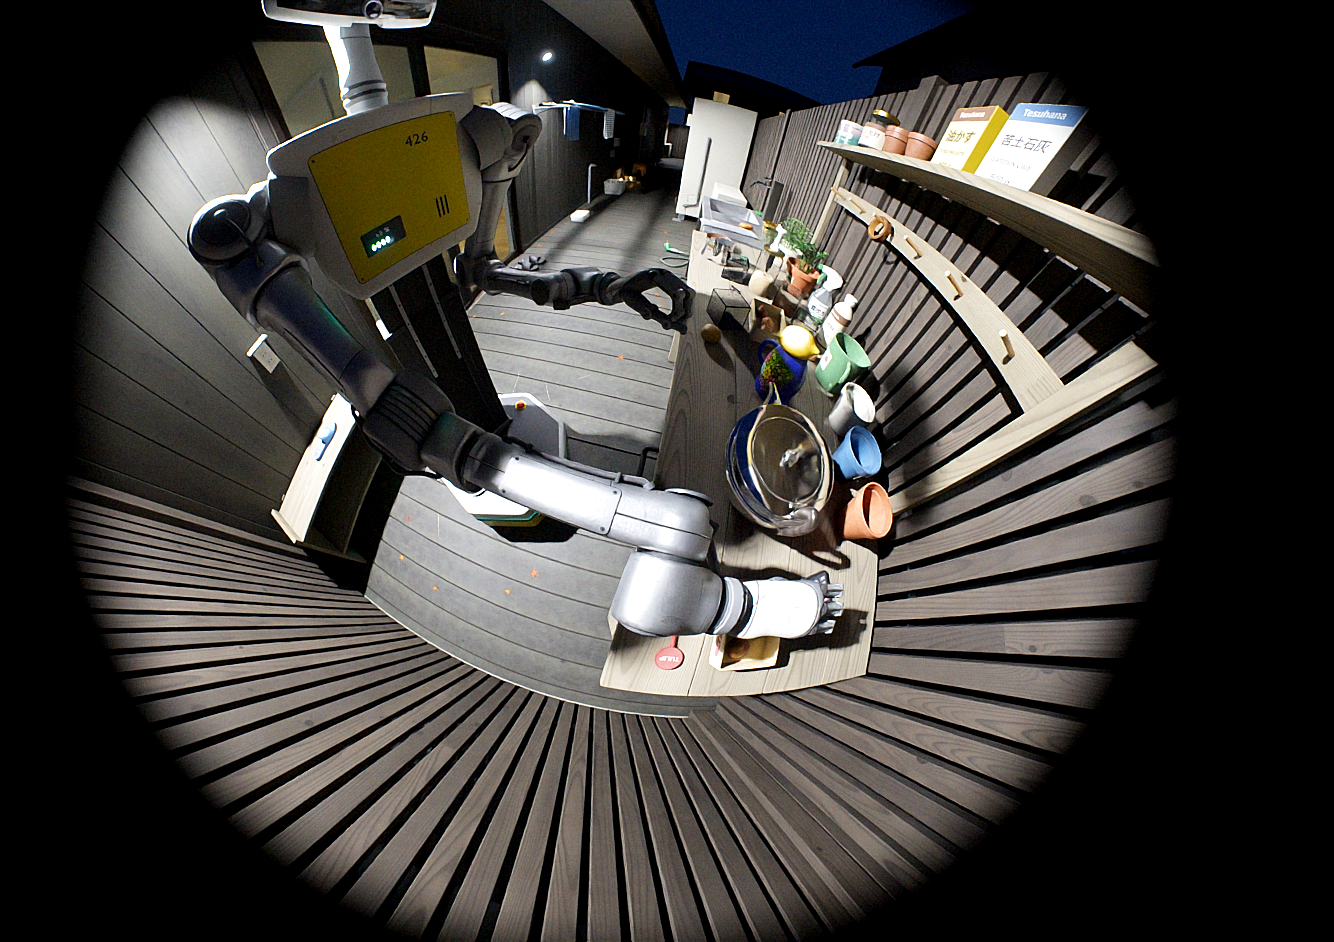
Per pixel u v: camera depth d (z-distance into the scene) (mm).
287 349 589
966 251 210
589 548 1160
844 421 509
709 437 528
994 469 664
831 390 563
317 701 162
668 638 342
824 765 186
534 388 1570
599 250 2464
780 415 426
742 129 1823
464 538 1122
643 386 1620
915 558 307
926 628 203
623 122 3283
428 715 338
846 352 589
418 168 220
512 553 1116
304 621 346
